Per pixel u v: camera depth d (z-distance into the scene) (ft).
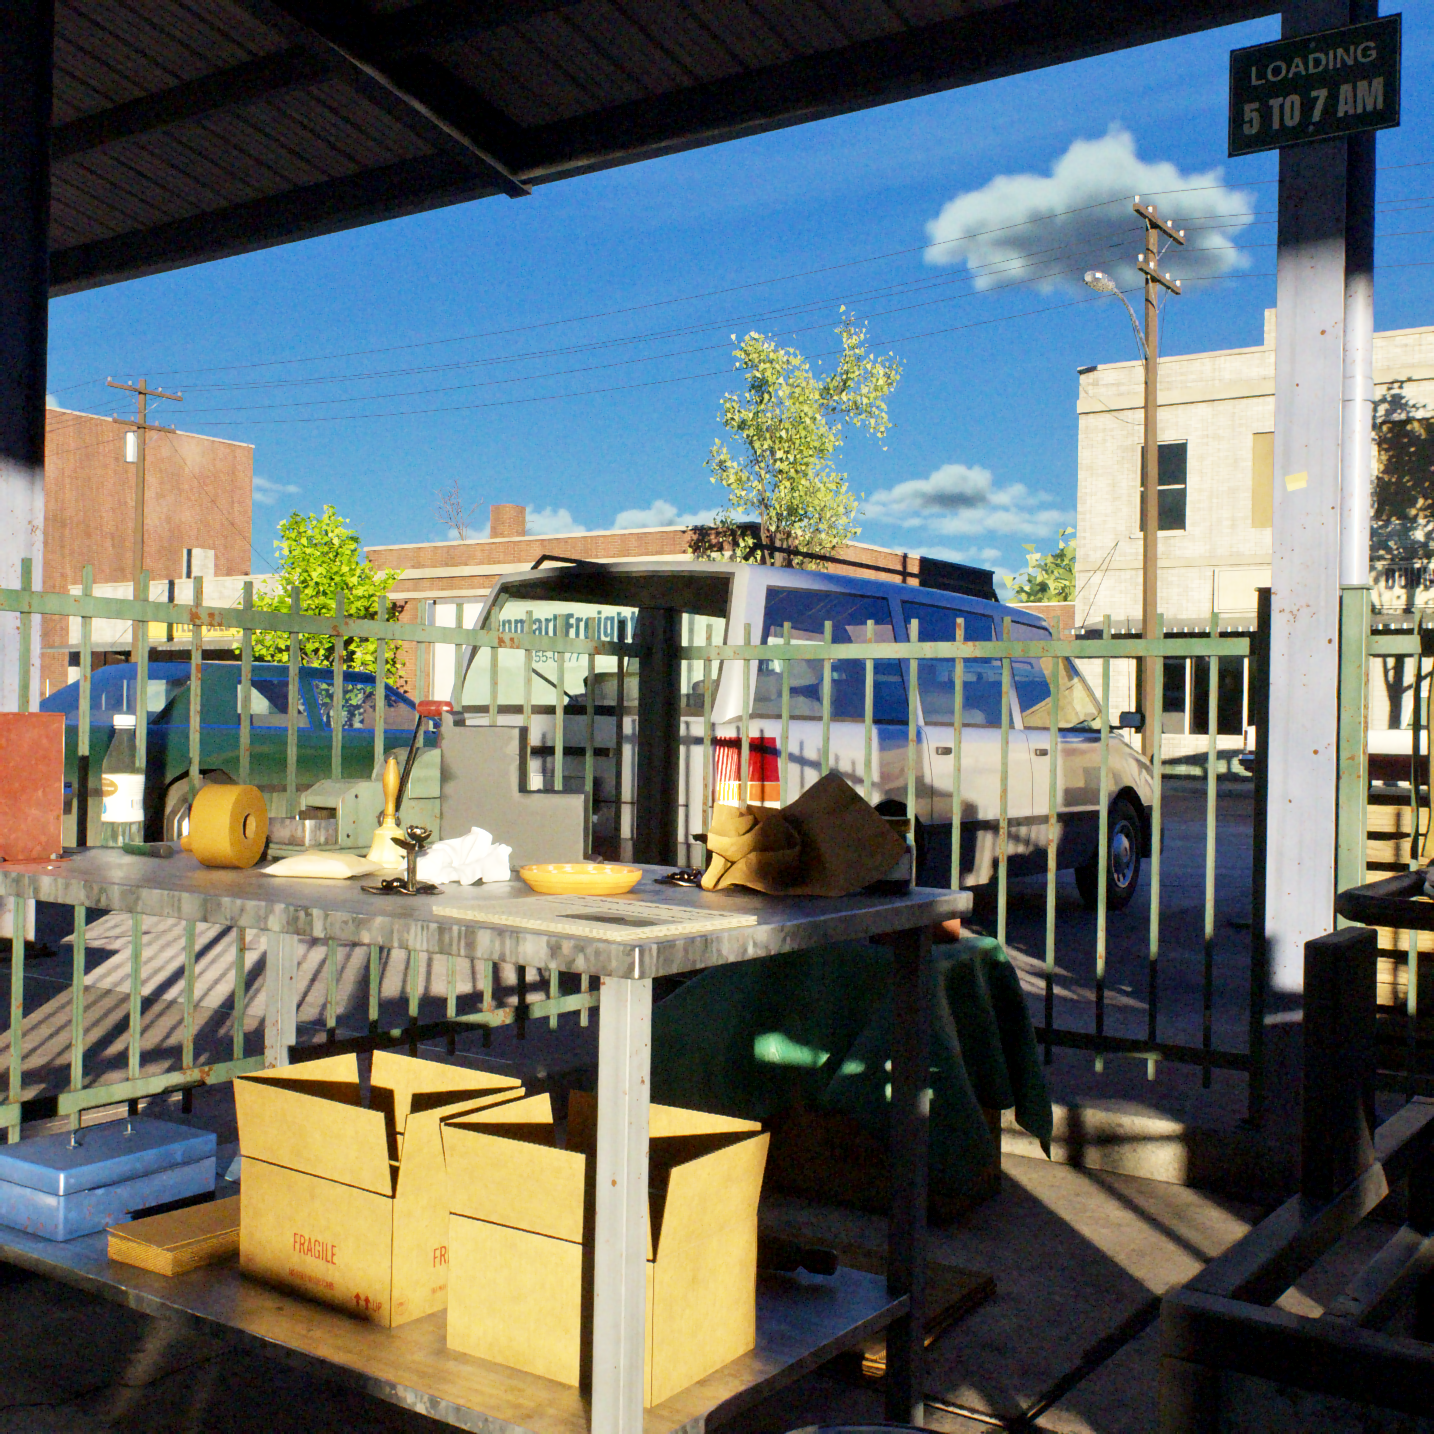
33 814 7.771
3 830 7.646
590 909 5.990
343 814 8.093
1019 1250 10.242
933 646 13.368
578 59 27.047
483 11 25.294
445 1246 6.826
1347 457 11.817
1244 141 11.720
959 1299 9.032
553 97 28.316
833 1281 7.241
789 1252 7.255
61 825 7.895
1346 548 11.811
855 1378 8.174
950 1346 8.623
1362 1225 10.909
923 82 24.876
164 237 35.550
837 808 7.125
